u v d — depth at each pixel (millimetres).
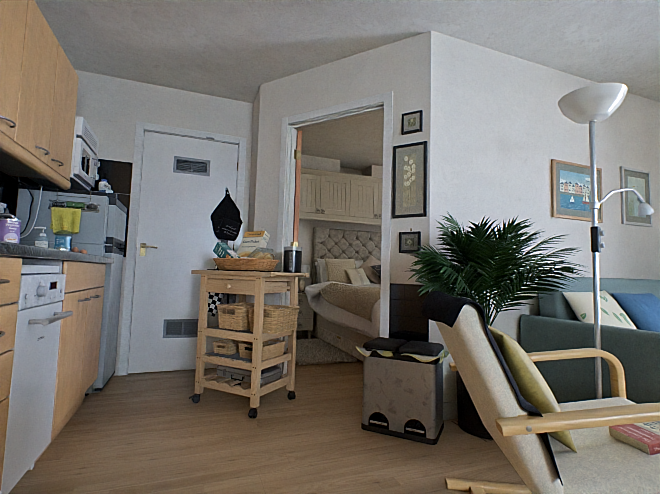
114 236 2526
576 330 2041
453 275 2008
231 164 3304
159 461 1615
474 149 2394
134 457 1643
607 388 1876
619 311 2202
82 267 1837
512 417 936
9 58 1568
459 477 1555
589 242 2737
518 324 2438
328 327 4332
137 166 3014
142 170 3040
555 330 2157
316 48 2547
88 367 2063
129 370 2918
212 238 3206
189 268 3124
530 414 1015
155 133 3093
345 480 1508
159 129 3091
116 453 1674
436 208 2257
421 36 2358
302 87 2829
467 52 2423
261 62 2737
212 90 3184
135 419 2056
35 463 1570
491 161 2440
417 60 2359
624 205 2879
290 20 2272
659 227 3057
